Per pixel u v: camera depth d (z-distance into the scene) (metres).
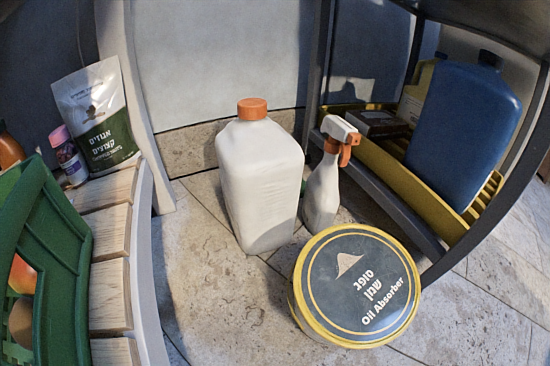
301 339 0.277
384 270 0.235
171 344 0.243
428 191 0.304
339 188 0.583
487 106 0.176
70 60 0.230
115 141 0.268
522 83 0.239
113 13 0.168
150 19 0.288
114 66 0.215
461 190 0.257
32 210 0.081
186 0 0.297
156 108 0.432
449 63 0.214
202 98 0.476
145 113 0.341
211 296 0.330
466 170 0.241
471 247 0.201
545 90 0.160
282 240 0.407
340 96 0.665
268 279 0.368
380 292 0.211
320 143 0.550
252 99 0.301
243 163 0.263
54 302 0.072
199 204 0.511
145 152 0.355
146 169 0.347
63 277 0.099
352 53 0.567
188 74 0.420
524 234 0.385
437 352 0.211
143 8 0.262
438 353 0.209
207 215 0.485
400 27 0.552
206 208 0.507
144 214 0.277
